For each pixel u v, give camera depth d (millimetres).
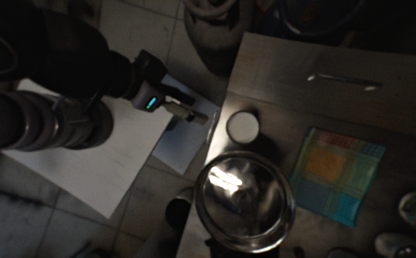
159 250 1097
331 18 704
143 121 666
